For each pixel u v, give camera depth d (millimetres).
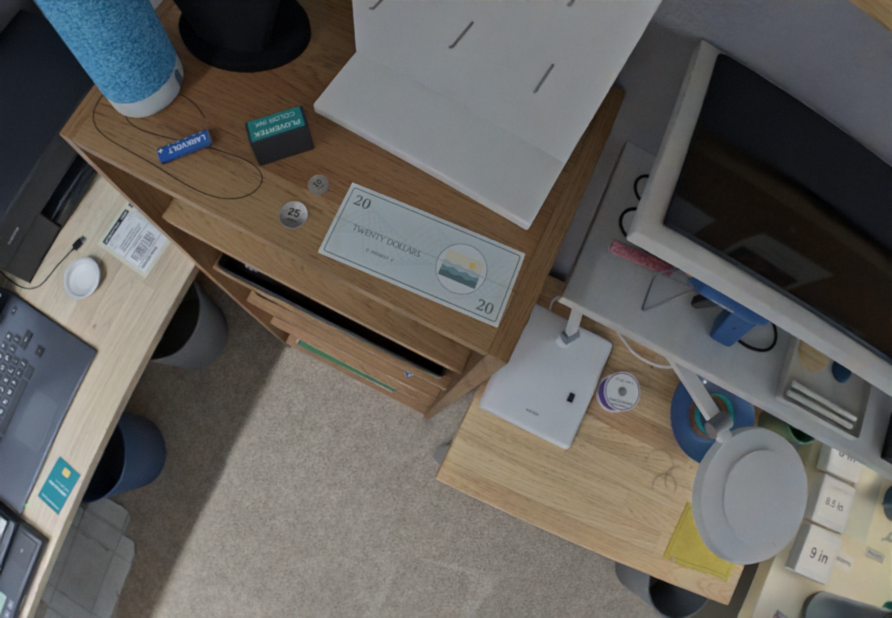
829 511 869
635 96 524
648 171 584
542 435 908
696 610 1294
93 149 449
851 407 547
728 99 394
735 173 379
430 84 470
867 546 896
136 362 851
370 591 1482
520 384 921
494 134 473
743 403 956
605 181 687
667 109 518
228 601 1432
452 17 378
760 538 563
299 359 1608
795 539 885
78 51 355
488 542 1544
